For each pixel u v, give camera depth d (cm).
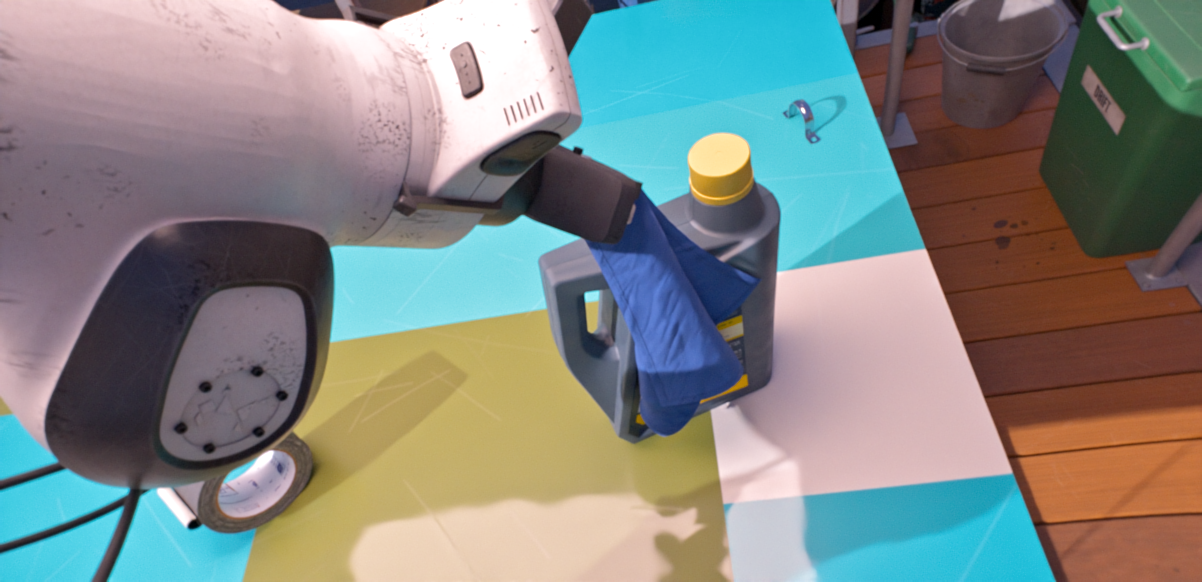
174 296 20.7
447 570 66.2
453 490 70.8
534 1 26.0
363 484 73.4
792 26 102.5
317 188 23.9
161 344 20.9
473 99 26.0
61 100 17.7
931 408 65.6
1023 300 168.5
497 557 65.9
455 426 75.1
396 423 76.9
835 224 80.2
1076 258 172.0
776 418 68.1
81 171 18.6
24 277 19.6
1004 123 200.5
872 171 83.6
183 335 21.0
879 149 85.3
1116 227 160.3
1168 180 147.7
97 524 77.4
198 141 20.0
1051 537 138.2
